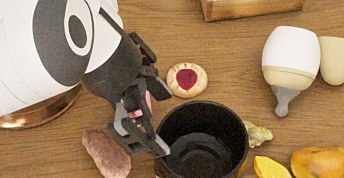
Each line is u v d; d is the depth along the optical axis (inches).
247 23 50.36
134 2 50.99
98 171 44.93
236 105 47.32
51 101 45.94
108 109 46.98
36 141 45.79
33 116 45.88
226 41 49.62
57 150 45.54
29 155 45.33
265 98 47.61
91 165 45.11
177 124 44.62
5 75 30.52
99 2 34.87
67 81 30.98
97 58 35.35
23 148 45.55
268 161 44.85
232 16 50.16
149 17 50.41
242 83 48.10
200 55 49.05
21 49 30.05
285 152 45.81
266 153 45.75
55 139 45.89
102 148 43.72
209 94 47.66
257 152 45.77
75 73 31.12
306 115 47.08
